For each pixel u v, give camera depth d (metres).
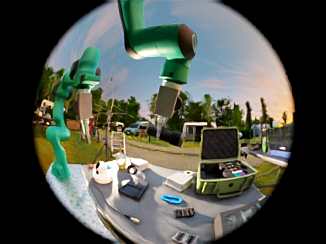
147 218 0.072
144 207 0.117
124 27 0.057
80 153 0.967
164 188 0.245
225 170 0.211
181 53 0.105
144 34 0.077
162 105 0.222
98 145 2.260
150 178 0.328
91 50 0.087
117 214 0.055
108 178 0.200
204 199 0.137
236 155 0.293
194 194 0.183
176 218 0.075
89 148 1.527
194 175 0.353
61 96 0.143
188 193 0.197
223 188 0.135
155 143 5.829
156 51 0.113
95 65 0.138
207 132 0.462
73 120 3.213
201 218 0.054
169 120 19.027
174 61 0.158
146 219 0.067
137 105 22.378
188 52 0.103
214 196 0.134
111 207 0.072
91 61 0.111
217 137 0.416
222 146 0.371
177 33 0.063
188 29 0.057
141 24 0.067
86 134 0.167
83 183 0.164
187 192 0.205
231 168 0.223
